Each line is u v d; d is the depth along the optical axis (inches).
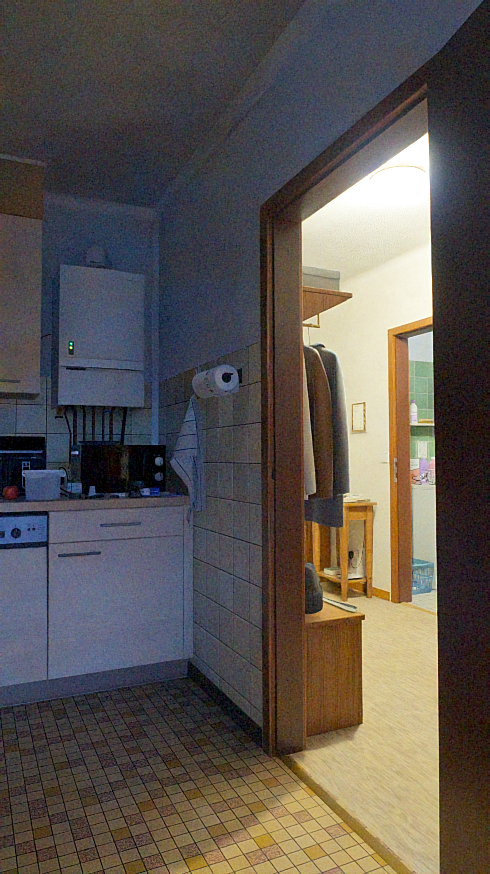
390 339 174.62
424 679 112.48
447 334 49.85
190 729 92.29
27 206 113.25
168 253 132.55
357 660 93.90
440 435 50.77
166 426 130.97
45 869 60.39
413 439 215.12
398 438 172.83
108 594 106.63
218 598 102.23
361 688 94.02
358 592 185.28
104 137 105.76
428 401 218.93
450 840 48.63
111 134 104.79
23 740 88.55
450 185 49.47
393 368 173.73
